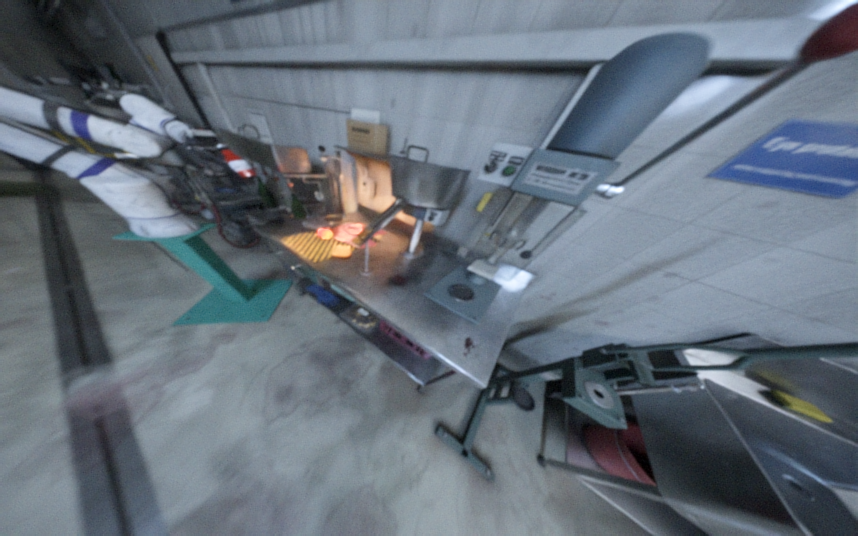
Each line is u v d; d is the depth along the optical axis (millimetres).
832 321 505
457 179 585
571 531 736
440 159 861
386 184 1135
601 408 498
